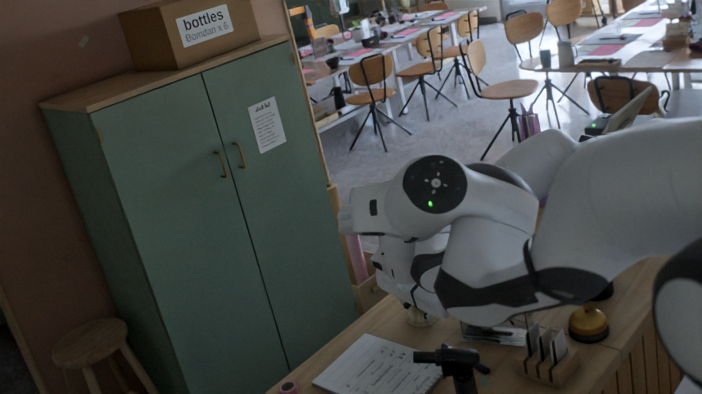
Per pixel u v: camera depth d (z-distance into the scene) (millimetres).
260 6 3173
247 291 2674
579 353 1368
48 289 2562
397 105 6755
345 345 1576
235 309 2639
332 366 1499
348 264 3464
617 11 7892
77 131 2315
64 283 2605
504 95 4551
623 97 3374
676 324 409
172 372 2561
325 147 5987
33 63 2473
